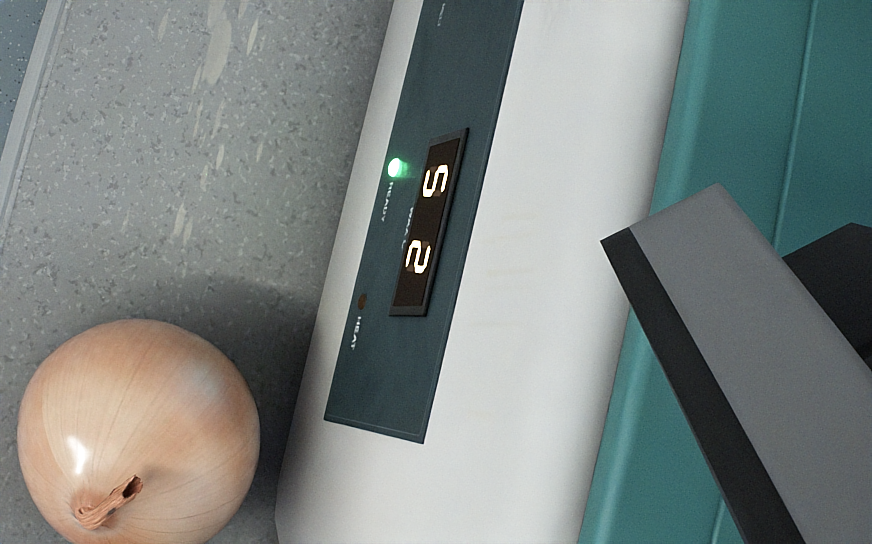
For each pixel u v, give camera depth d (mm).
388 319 392
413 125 417
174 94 458
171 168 456
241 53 468
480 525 303
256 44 470
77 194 443
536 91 338
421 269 374
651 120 307
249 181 467
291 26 475
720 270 55
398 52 455
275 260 470
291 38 475
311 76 478
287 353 471
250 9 469
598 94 312
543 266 309
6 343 432
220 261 462
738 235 57
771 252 55
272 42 472
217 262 462
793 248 303
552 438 298
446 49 408
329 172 479
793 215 303
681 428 291
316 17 479
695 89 297
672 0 311
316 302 476
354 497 382
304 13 477
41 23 1183
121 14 451
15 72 1278
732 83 300
